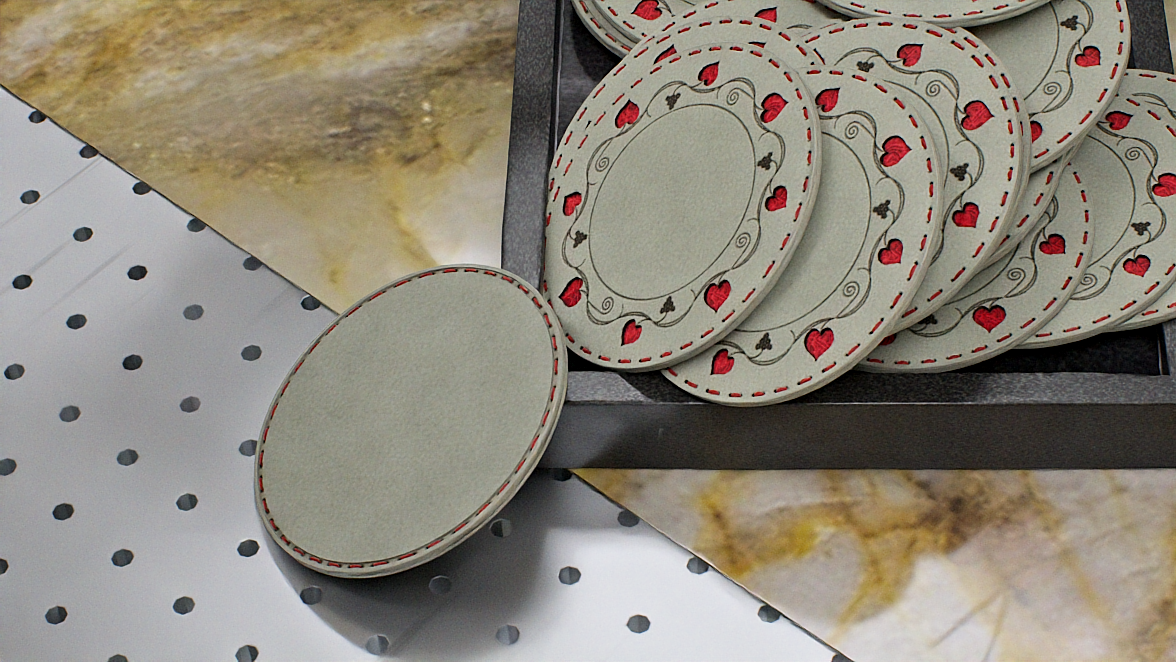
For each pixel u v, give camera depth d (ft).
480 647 2.426
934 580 2.447
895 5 2.568
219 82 2.892
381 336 2.569
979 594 2.435
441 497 2.416
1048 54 2.561
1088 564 2.450
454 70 2.888
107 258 2.743
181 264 2.734
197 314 2.711
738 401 2.409
